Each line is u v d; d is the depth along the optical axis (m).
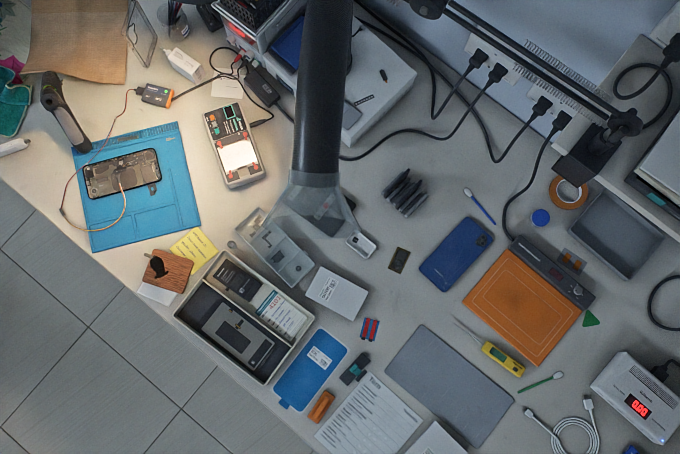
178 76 1.465
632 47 0.972
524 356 1.351
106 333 2.131
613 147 0.938
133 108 1.451
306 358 1.350
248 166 1.395
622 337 1.358
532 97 1.266
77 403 2.091
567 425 1.326
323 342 1.356
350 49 1.297
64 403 2.091
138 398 2.094
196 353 2.120
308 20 0.908
